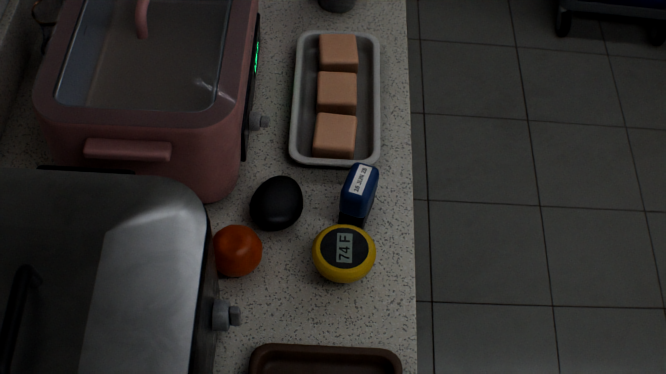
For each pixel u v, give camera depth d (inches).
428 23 100.91
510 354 75.14
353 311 37.85
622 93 95.86
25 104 44.20
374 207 41.35
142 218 29.38
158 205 29.90
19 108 44.01
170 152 35.60
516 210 84.89
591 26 102.62
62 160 37.51
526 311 77.91
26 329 26.22
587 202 85.98
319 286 38.54
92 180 30.79
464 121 91.71
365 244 37.44
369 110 44.64
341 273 36.55
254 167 42.43
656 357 75.42
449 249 81.68
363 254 37.12
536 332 76.61
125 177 31.25
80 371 25.51
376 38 47.13
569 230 83.74
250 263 37.44
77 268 27.72
